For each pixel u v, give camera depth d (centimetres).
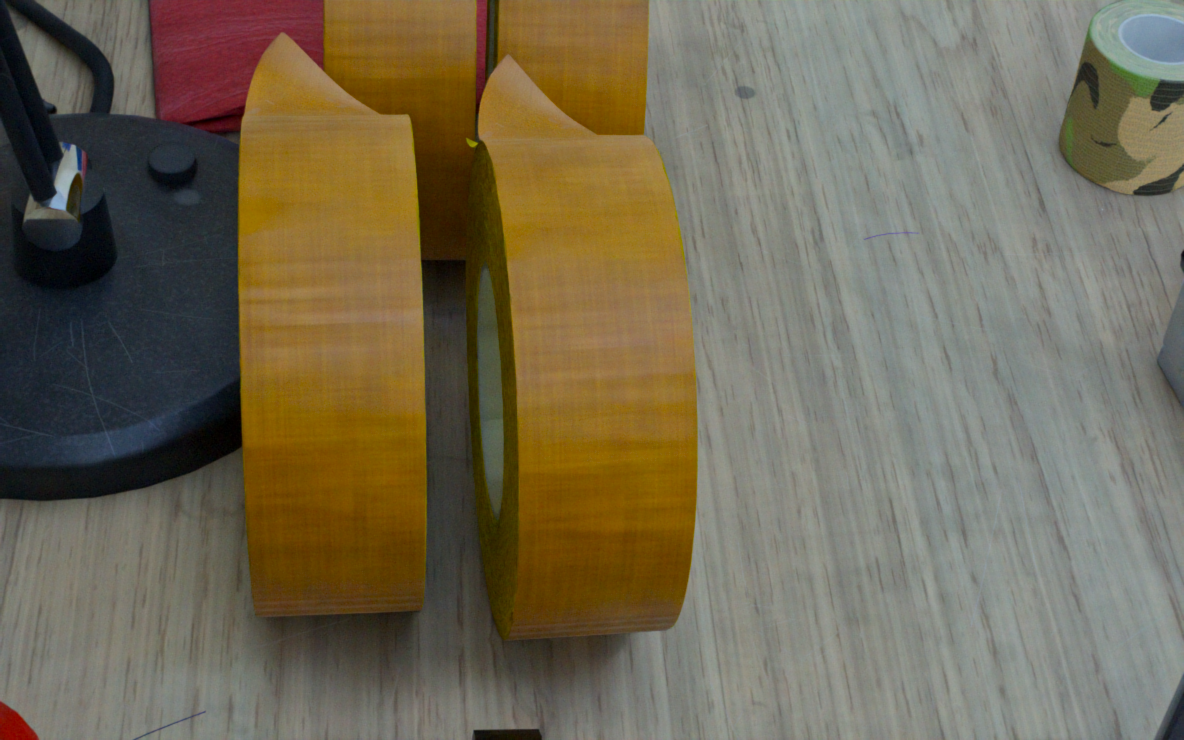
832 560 63.9
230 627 60.6
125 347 65.5
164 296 67.2
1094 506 66.2
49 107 76.2
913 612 62.7
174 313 66.7
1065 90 81.7
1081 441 68.2
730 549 64.0
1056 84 81.9
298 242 52.6
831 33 83.4
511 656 60.5
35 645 59.7
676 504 53.0
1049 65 82.8
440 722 58.7
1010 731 59.8
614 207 53.8
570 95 63.4
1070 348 71.3
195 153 72.6
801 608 62.5
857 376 69.7
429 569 62.6
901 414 68.5
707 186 76.1
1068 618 62.9
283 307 52.1
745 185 76.3
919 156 78.2
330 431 52.3
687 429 52.5
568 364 52.0
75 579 61.5
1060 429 68.5
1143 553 64.9
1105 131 76.2
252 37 78.6
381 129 56.0
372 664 60.0
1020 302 72.8
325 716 58.6
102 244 66.9
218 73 77.1
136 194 70.6
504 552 56.2
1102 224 76.1
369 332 52.2
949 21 84.5
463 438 66.5
